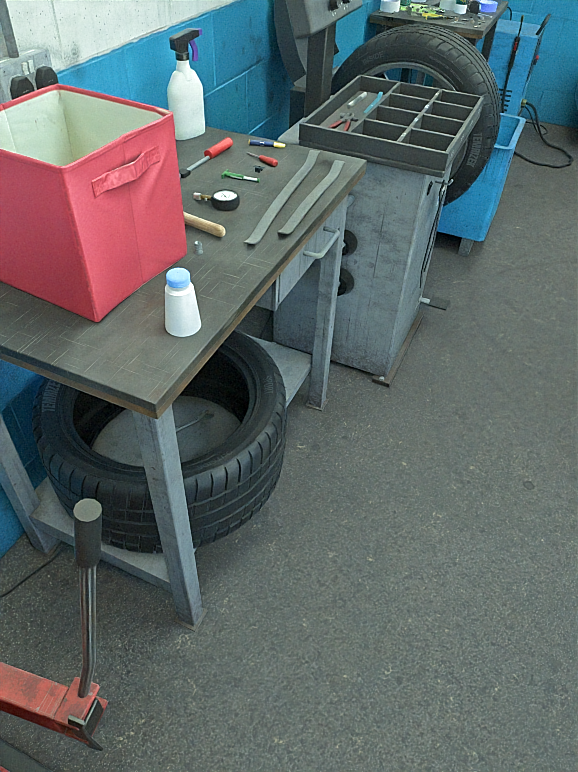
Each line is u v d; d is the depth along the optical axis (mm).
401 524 1803
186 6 1655
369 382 2250
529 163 3760
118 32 1445
